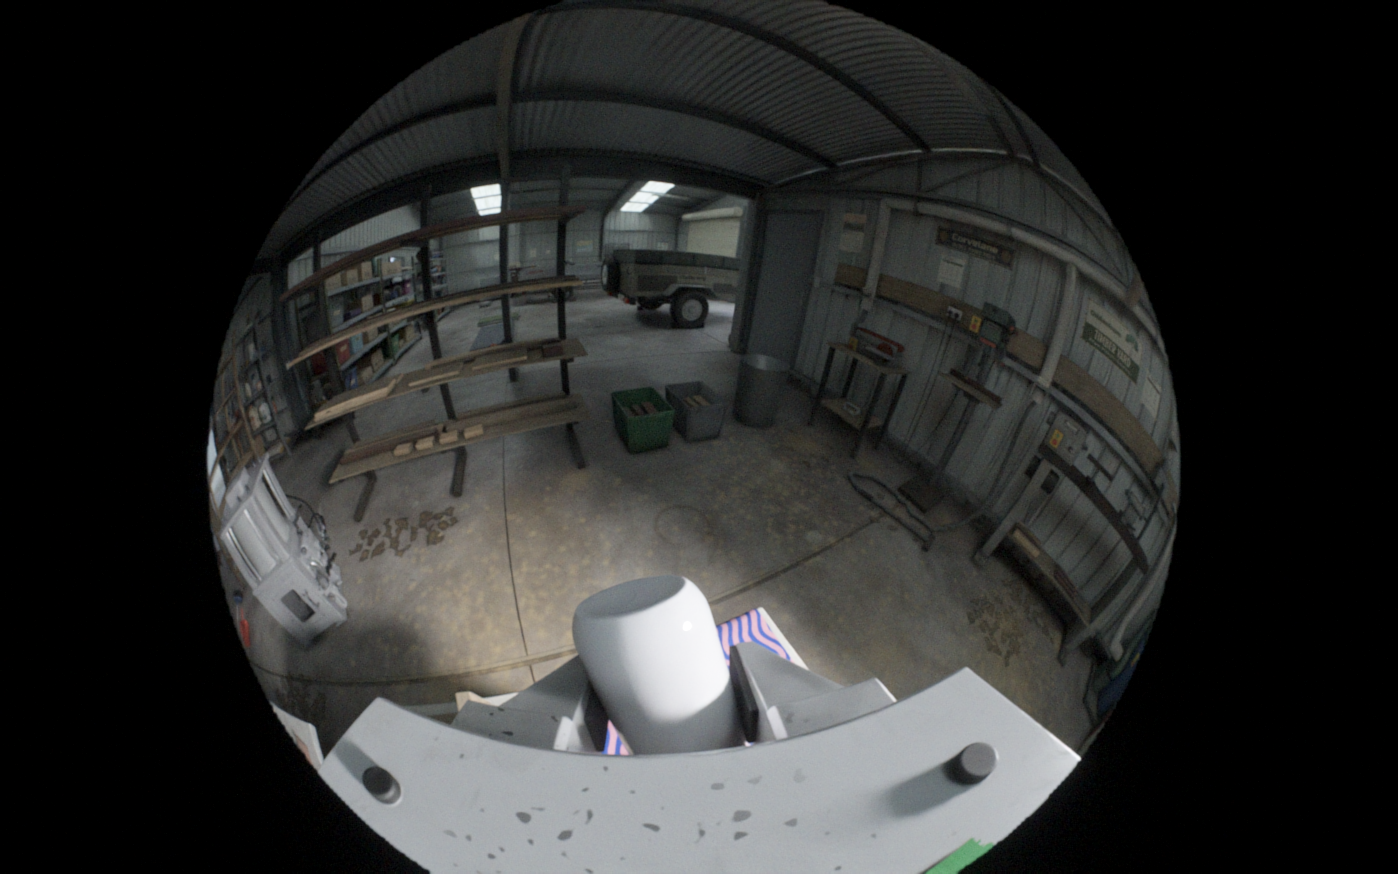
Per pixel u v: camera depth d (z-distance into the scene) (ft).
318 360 5.788
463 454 6.294
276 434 4.810
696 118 4.933
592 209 27.985
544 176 3.833
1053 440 3.312
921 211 4.856
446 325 18.877
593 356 12.307
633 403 7.804
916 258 6.028
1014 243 3.376
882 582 4.814
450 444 5.000
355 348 7.707
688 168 8.155
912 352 7.220
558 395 6.587
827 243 8.473
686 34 1.580
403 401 8.503
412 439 4.814
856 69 1.840
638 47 1.922
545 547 4.848
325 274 1.941
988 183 3.035
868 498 6.576
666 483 6.471
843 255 8.096
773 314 11.766
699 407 7.119
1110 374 2.179
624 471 6.640
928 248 5.604
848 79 2.206
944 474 6.941
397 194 4.100
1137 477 1.682
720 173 8.674
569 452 6.977
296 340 4.283
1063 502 3.880
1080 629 2.447
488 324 17.647
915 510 6.449
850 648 3.833
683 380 10.841
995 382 5.227
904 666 3.494
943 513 6.441
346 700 1.641
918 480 7.228
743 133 5.610
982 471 6.019
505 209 6.383
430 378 4.240
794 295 10.242
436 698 2.446
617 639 0.174
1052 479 3.560
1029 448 4.687
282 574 1.507
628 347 13.534
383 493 5.021
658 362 12.144
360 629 2.663
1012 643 3.381
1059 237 2.019
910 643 3.804
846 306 8.830
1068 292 2.412
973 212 3.821
